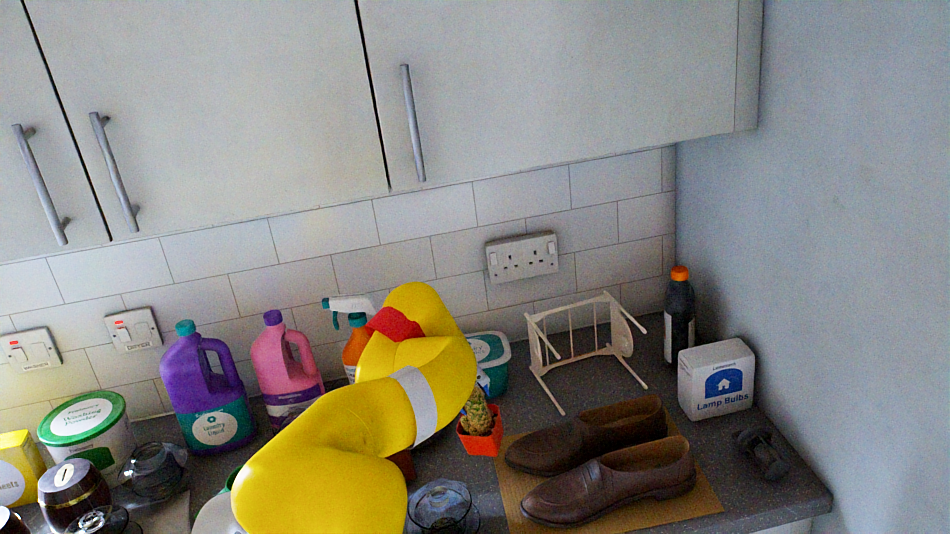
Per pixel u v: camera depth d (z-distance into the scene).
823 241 1.114
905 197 0.923
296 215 1.467
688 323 1.486
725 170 1.379
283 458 0.633
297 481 0.615
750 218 1.320
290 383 1.442
